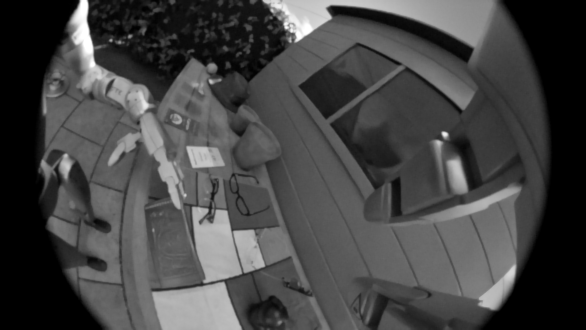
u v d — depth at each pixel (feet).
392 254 0.992
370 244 1.154
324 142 1.857
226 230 1.031
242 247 1.037
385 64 3.292
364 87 5.495
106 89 0.361
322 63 2.364
